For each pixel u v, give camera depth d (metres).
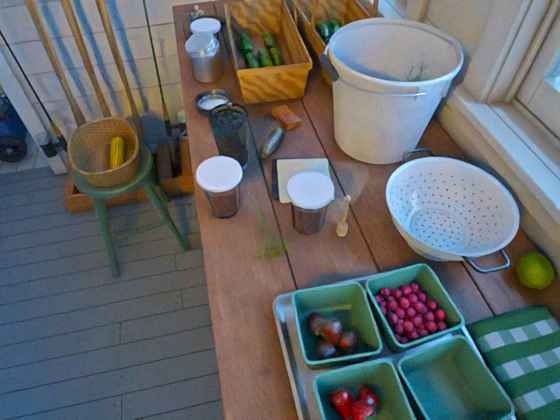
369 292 0.633
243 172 0.912
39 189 1.983
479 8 0.822
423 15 1.017
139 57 1.705
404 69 0.947
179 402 1.327
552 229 0.722
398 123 0.808
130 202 1.908
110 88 1.781
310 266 0.746
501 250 0.642
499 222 0.721
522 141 0.770
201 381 1.370
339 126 0.908
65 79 1.542
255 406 0.589
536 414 0.553
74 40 1.591
